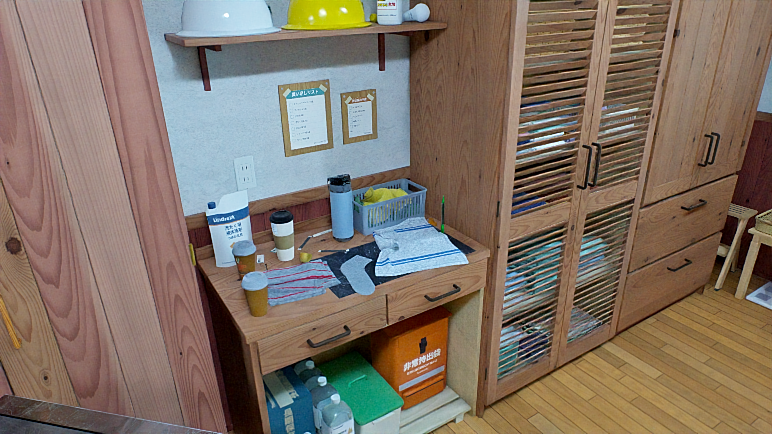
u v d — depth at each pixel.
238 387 1.824
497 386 2.185
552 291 2.292
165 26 1.563
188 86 1.655
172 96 1.639
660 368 2.503
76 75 1.073
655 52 1.996
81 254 1.195
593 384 2.413
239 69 1.723
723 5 2.145
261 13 1.485
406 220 2.076
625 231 2.324
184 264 1.337
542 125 1.795
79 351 1.268
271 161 1.895
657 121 2.176
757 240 2.870
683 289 2.863
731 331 2.755
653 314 2.898
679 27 2.020
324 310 1.574
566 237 2.089
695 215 2.639
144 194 1.226
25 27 1.002
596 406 2.288
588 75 1.827
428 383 2.218
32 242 1.133
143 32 1.112
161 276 1.315
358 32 1.629
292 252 1.842
